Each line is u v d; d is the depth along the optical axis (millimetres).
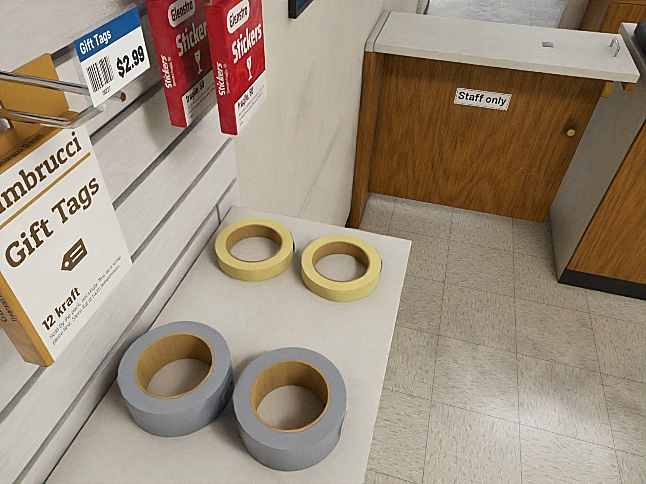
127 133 496
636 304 2155
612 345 1988
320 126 1411
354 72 1768
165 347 560
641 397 1820
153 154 550
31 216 251
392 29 1970
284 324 628
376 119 2289
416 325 2029
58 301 282
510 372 1877
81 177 280
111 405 540
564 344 1983
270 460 481
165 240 615
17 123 242
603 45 1888
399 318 2053
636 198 1867
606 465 1630
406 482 1565
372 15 1898
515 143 2161
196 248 709
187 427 508
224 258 680
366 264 703
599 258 2082
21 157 238
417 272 2257
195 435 517
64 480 482
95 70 181
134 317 593
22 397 430
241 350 597
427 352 1931
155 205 575
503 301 2142
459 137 2211
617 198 1886
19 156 238
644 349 1979
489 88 2037
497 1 5314
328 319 636
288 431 473
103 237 311
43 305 271
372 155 2393
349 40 1568
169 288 652
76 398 513
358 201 2358
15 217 241
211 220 741
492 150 2211
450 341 1974
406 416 1729
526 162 2206
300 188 1326
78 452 502
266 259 681
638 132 1724
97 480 482
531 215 2377
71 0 394
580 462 1634
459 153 2262
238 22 441
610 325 2063
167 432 508
